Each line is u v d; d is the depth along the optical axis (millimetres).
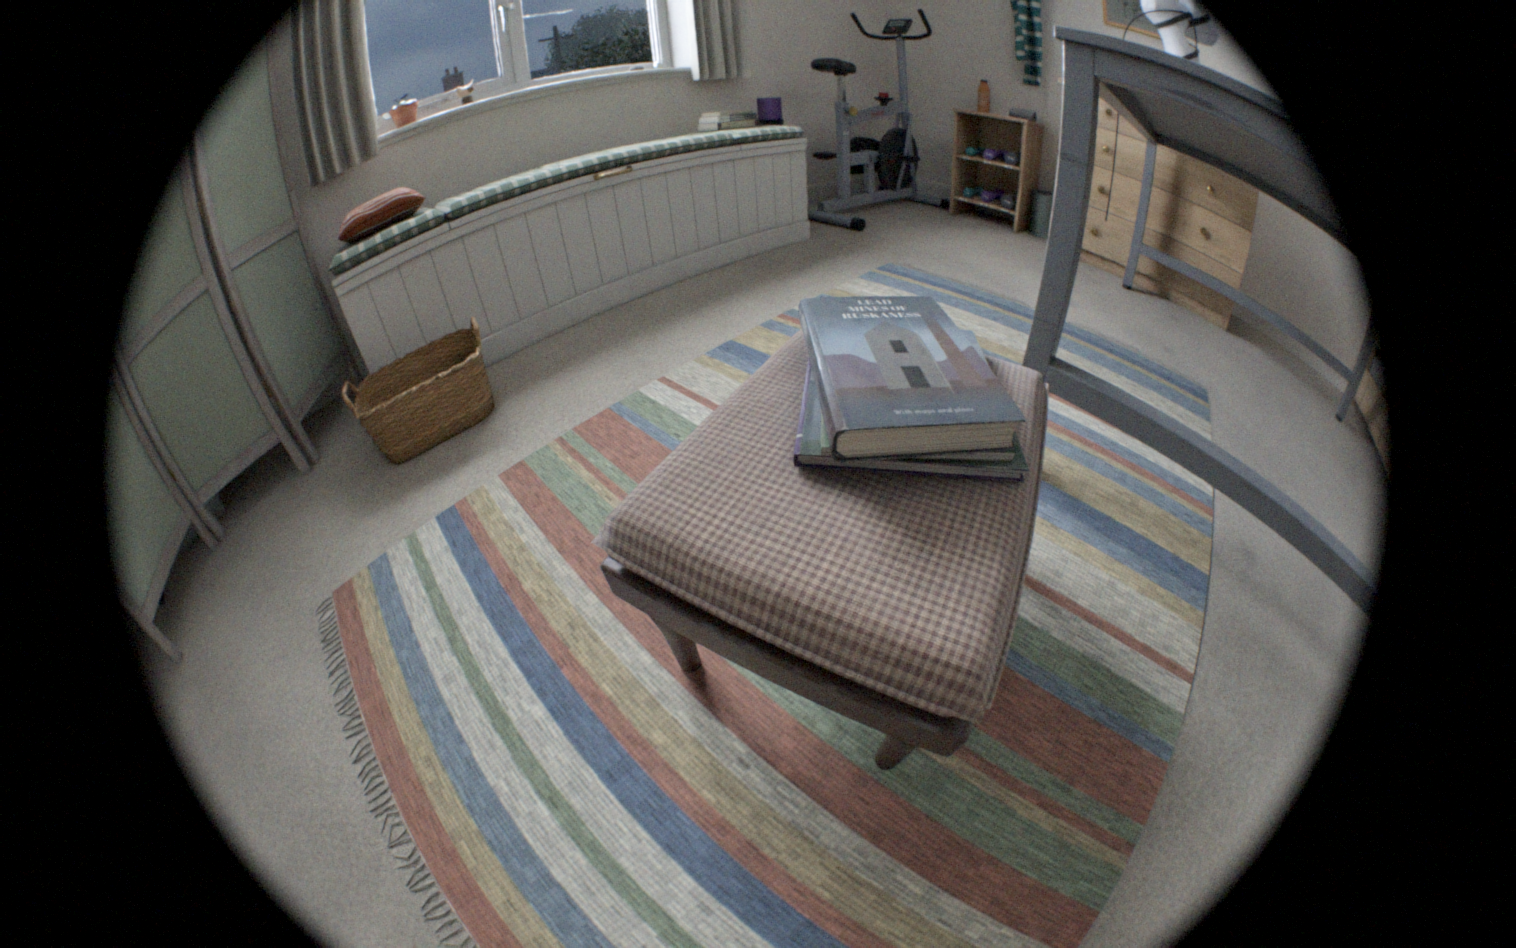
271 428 835
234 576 677
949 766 441
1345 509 522
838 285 1461
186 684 420
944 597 297
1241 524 604
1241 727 340
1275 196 713
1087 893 272
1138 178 1278
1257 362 1086
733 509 374
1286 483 647
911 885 343
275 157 674
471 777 447
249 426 777
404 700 519
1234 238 1034
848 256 1686
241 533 791
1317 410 844
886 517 353
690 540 356
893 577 313
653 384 1074
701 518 370
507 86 1279
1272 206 952
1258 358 1111
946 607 291
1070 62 356
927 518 348
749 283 1514
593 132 1494
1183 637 481
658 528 366
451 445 978
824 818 417
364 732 472
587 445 926
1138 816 321
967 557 317
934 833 384
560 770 466
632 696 543
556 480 855
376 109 1003
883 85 2281
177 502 599
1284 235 965
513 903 328
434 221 945
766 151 1515
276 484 939
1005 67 1710
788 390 490
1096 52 318
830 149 2307
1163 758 364
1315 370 1067
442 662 572
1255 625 447
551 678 562
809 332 460
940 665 264
